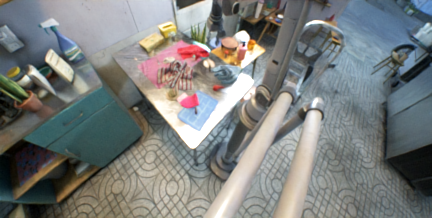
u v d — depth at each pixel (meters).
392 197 1.208
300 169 0.107
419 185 1.123
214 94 0.843
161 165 1.309
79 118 0.784
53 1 0.667
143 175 1.252
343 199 1.209
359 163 1.401
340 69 2.283
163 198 1.167
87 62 0.859
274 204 1.181
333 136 1.567
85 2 0.786
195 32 1.425
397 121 1.448
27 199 0.794
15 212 0.827
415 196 1.200
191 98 0.802
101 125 0.938
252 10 2.192
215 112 0.776
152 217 1.089
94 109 0.831
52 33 0.744
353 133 1.603
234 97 0.839
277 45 0.346
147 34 1.246
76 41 0.868
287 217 0.085
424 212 1.108
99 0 0.835
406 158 1.159
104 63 1.101
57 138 0.738
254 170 0.102
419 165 1.076
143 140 1.427
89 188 1.161
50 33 0.736
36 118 0.629
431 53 1.506
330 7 2.444
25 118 0.624
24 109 0.604
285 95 0.164
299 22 0.242
